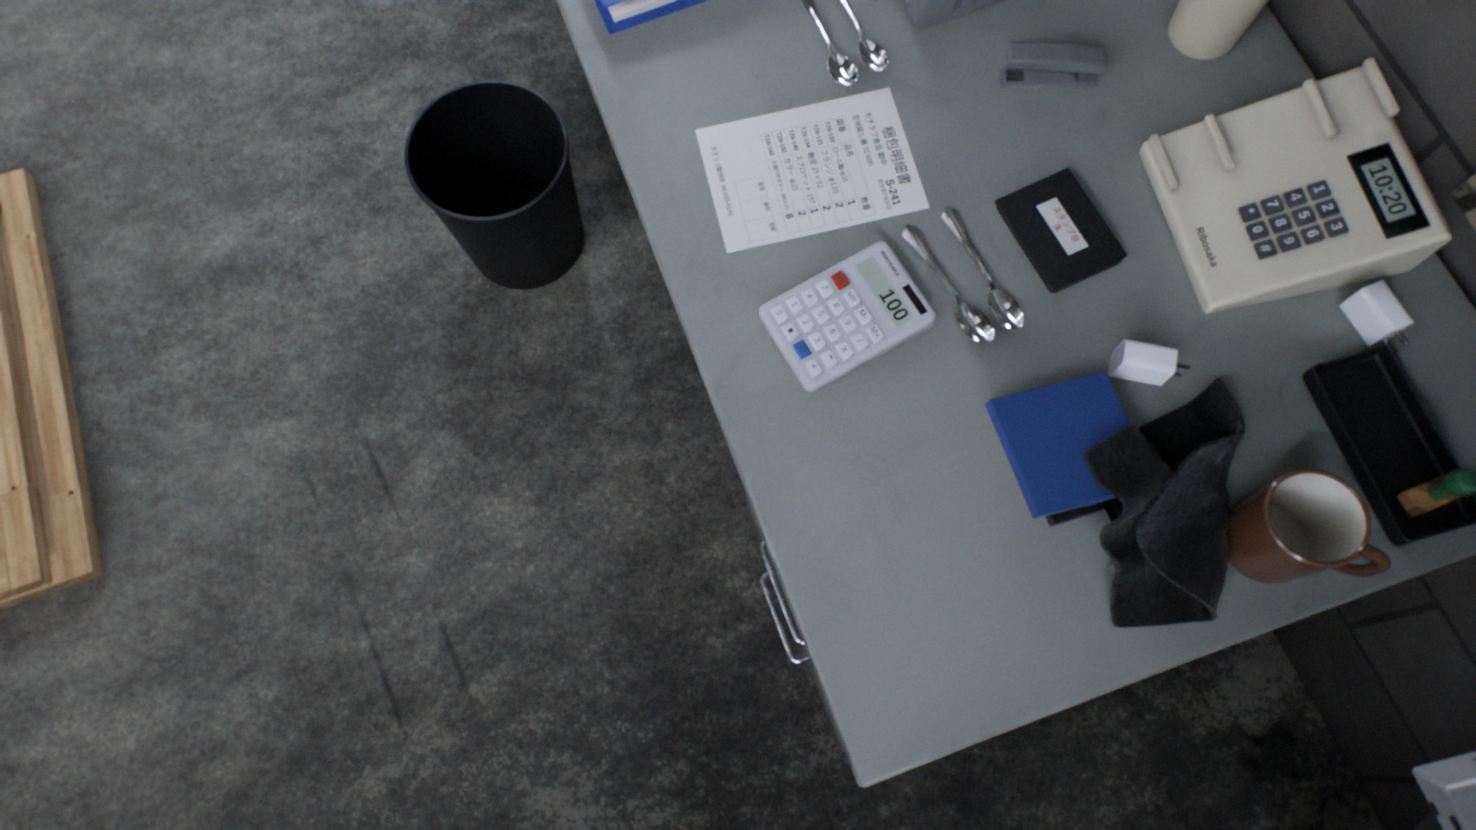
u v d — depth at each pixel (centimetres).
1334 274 99.7
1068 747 158.4
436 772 159.2
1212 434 98.5
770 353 102.9
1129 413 100.0
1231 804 155.4
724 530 170.7
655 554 169.6
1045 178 106.9
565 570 169.1
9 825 158.4
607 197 192.5
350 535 171.9
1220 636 92.8
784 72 114.1
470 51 204.0
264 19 207.3
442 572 169.5
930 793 156.6
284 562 170.6
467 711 162.0
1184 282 104.5
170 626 167.6
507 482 174.3
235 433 178.4
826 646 93.2
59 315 184.4
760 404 101.1
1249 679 161.2
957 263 105.8
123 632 167.5
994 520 96.7
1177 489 92.6
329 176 195.1
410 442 177.1
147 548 172.0
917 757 89.9
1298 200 101.3
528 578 168.8
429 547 170.9
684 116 112.5
